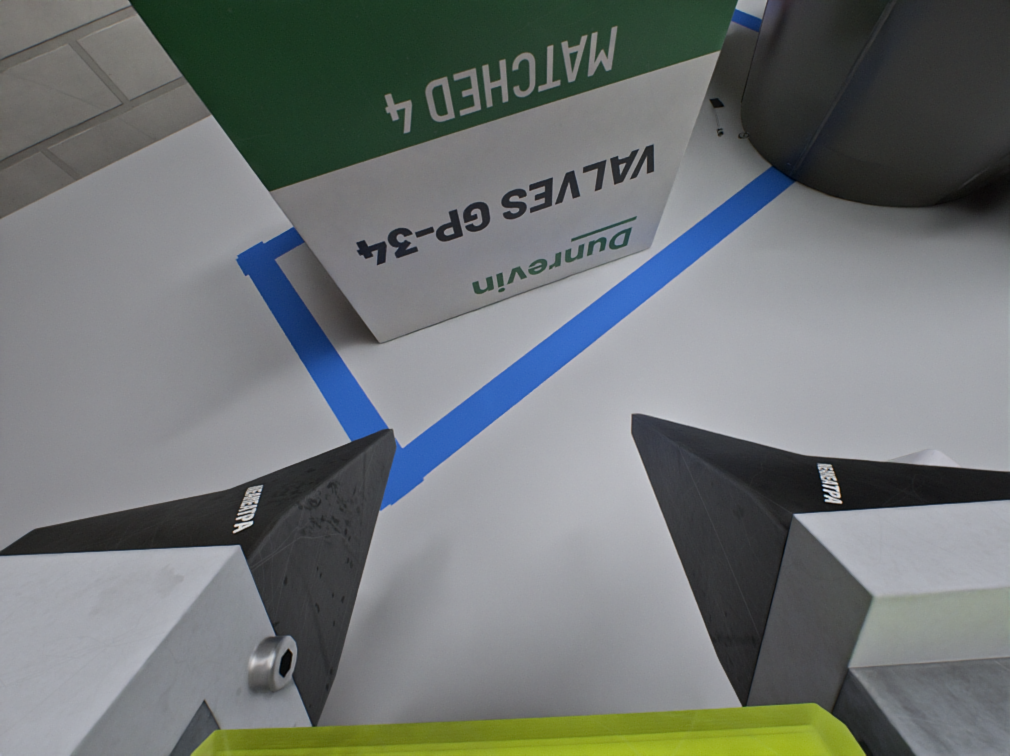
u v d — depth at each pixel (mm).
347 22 142
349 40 147
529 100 190
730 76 427
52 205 427
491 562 240
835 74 277
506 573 237
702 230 338
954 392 261
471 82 174
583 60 183
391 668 221
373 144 182
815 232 327
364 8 140
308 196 192
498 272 291
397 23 147
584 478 257
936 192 312
